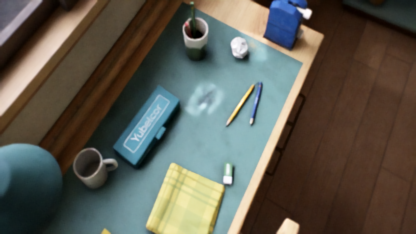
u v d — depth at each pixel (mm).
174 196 1000
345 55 2140
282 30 1177
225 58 1211
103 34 1057
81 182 1027
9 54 866
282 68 1192
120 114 1120
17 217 549
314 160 1857
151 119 1073
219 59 1209
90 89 1099
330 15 2272
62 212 992
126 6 1111
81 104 1087
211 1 1321
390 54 2140
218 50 1225
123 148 1034
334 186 1799
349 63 2115
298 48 1227
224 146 1072
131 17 1162
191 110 1125
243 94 1150
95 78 1095
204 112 1122
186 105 1133
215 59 1209
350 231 1707
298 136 1916
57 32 911
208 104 1134
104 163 974
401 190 1792
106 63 1118
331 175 1823
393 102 2002
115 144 1039
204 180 1022
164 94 1111
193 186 1013
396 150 1881
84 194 1012
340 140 1905
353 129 1933
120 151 1030
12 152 586
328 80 2066
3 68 865
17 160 570
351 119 1958
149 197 1007
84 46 998
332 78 2072
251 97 1145
